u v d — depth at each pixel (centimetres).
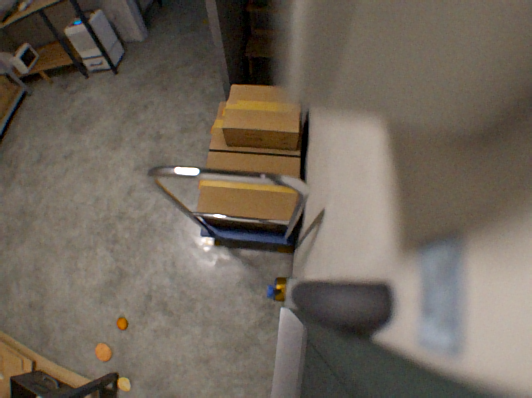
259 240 113.3
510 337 7.2
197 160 147.6
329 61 8.6
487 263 10.1
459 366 10.0
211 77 172.4
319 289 23.4
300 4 6.6
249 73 172.4
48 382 77.4
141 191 141.8
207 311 117.7
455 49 6.6
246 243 129.5
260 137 97.8
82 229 134.4
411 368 14.0
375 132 29.2
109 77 180.9
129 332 113.5
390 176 24.4
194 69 176.6
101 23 148.2
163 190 61.7
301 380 93.6
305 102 11.2
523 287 7.3
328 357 62.4
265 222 83.5
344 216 41.1
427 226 16.8
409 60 7.7
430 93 8.9
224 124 94.2
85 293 120.7
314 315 22.9
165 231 132.9
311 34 7.6
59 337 110.5
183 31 197.6
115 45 173.5
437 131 11.2
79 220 136.5
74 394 68.9
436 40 6.5
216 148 106.6
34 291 120.0
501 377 6.7
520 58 5.6
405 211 20.6
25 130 168.1
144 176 145.3
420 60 7.5
